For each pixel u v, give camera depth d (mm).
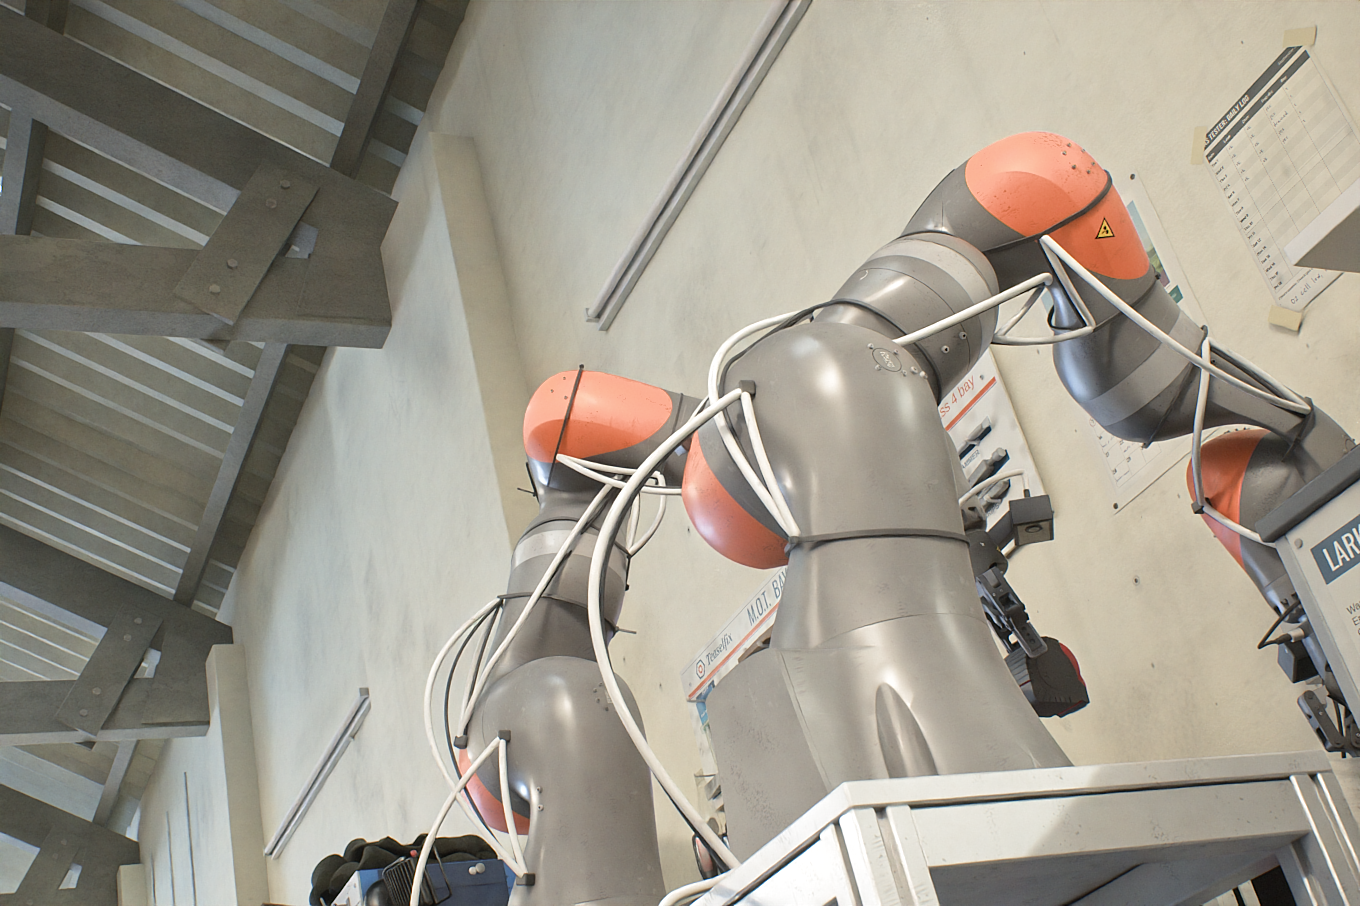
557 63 4225
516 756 1706
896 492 1203
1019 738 1114
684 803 1100
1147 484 2268
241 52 5221
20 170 5628
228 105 5386
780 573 3122
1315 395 2016
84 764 9441
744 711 1147
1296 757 1087
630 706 1737
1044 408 2470
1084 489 2385
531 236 4349
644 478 1212
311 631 6235
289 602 6552
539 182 4310
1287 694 2040
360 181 5479
